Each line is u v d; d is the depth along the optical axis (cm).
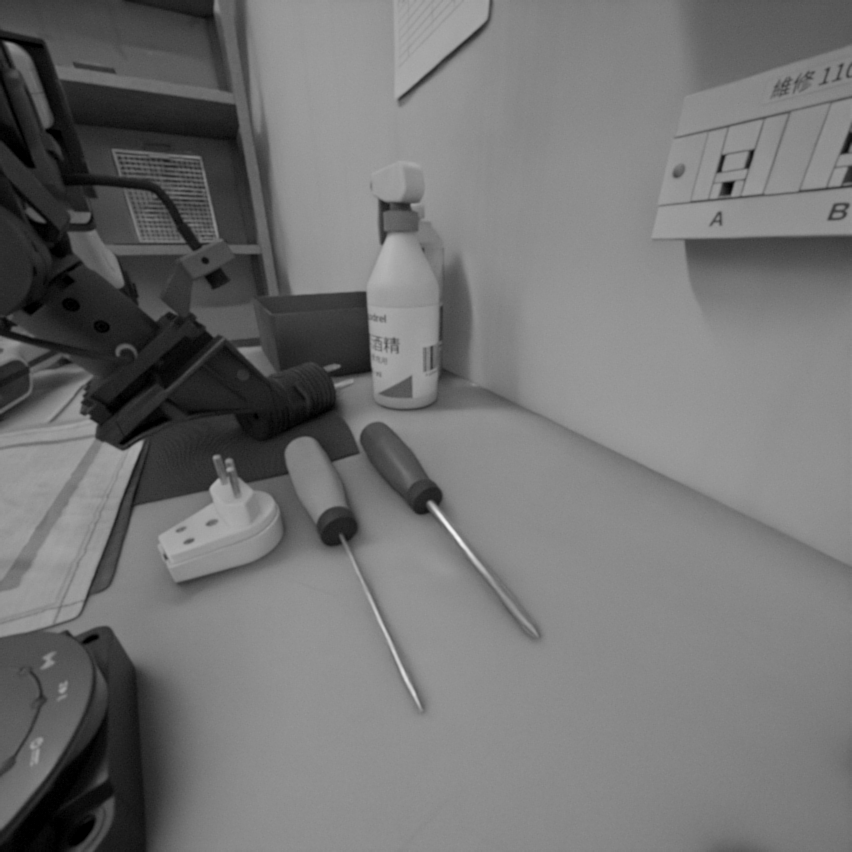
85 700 10.9
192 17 140.4
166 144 131.8
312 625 17.4
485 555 21.4
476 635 16.9
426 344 38.1
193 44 143.2
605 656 16.0
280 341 46.0
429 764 12.7
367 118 60.7
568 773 12.4
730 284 23.0
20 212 19.0
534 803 11.8
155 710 14.2
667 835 11.1
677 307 25.9
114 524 23.8
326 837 11.1
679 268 25.3
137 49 137.0
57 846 9.2
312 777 12.4
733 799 11.8
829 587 19.2
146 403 24.1
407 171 31.9
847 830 11.1
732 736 13.3
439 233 49.6
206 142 155.7
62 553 21.2
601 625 17.3
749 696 14.5
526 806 11.7
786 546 21.8
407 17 45.5
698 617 17.7
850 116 15.2
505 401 42.9
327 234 92.6
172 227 160.9
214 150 157.9
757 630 17.0
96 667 11.9
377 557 21.3
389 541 22.4
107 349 24.4
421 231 43.0
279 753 13.0
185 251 127.4
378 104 56.6
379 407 41.5
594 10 26.6
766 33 19.4
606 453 31.9
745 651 16.2
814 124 16.2
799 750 12.9
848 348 19.2
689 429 26.9
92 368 25.0
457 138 42.4
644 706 14.2
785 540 22.3
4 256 16.4
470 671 15.5
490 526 23.6
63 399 43.5
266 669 15.6
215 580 19.8
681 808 11.6
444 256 49.7
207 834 11.2
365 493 26.9
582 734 13.4
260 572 20.3
